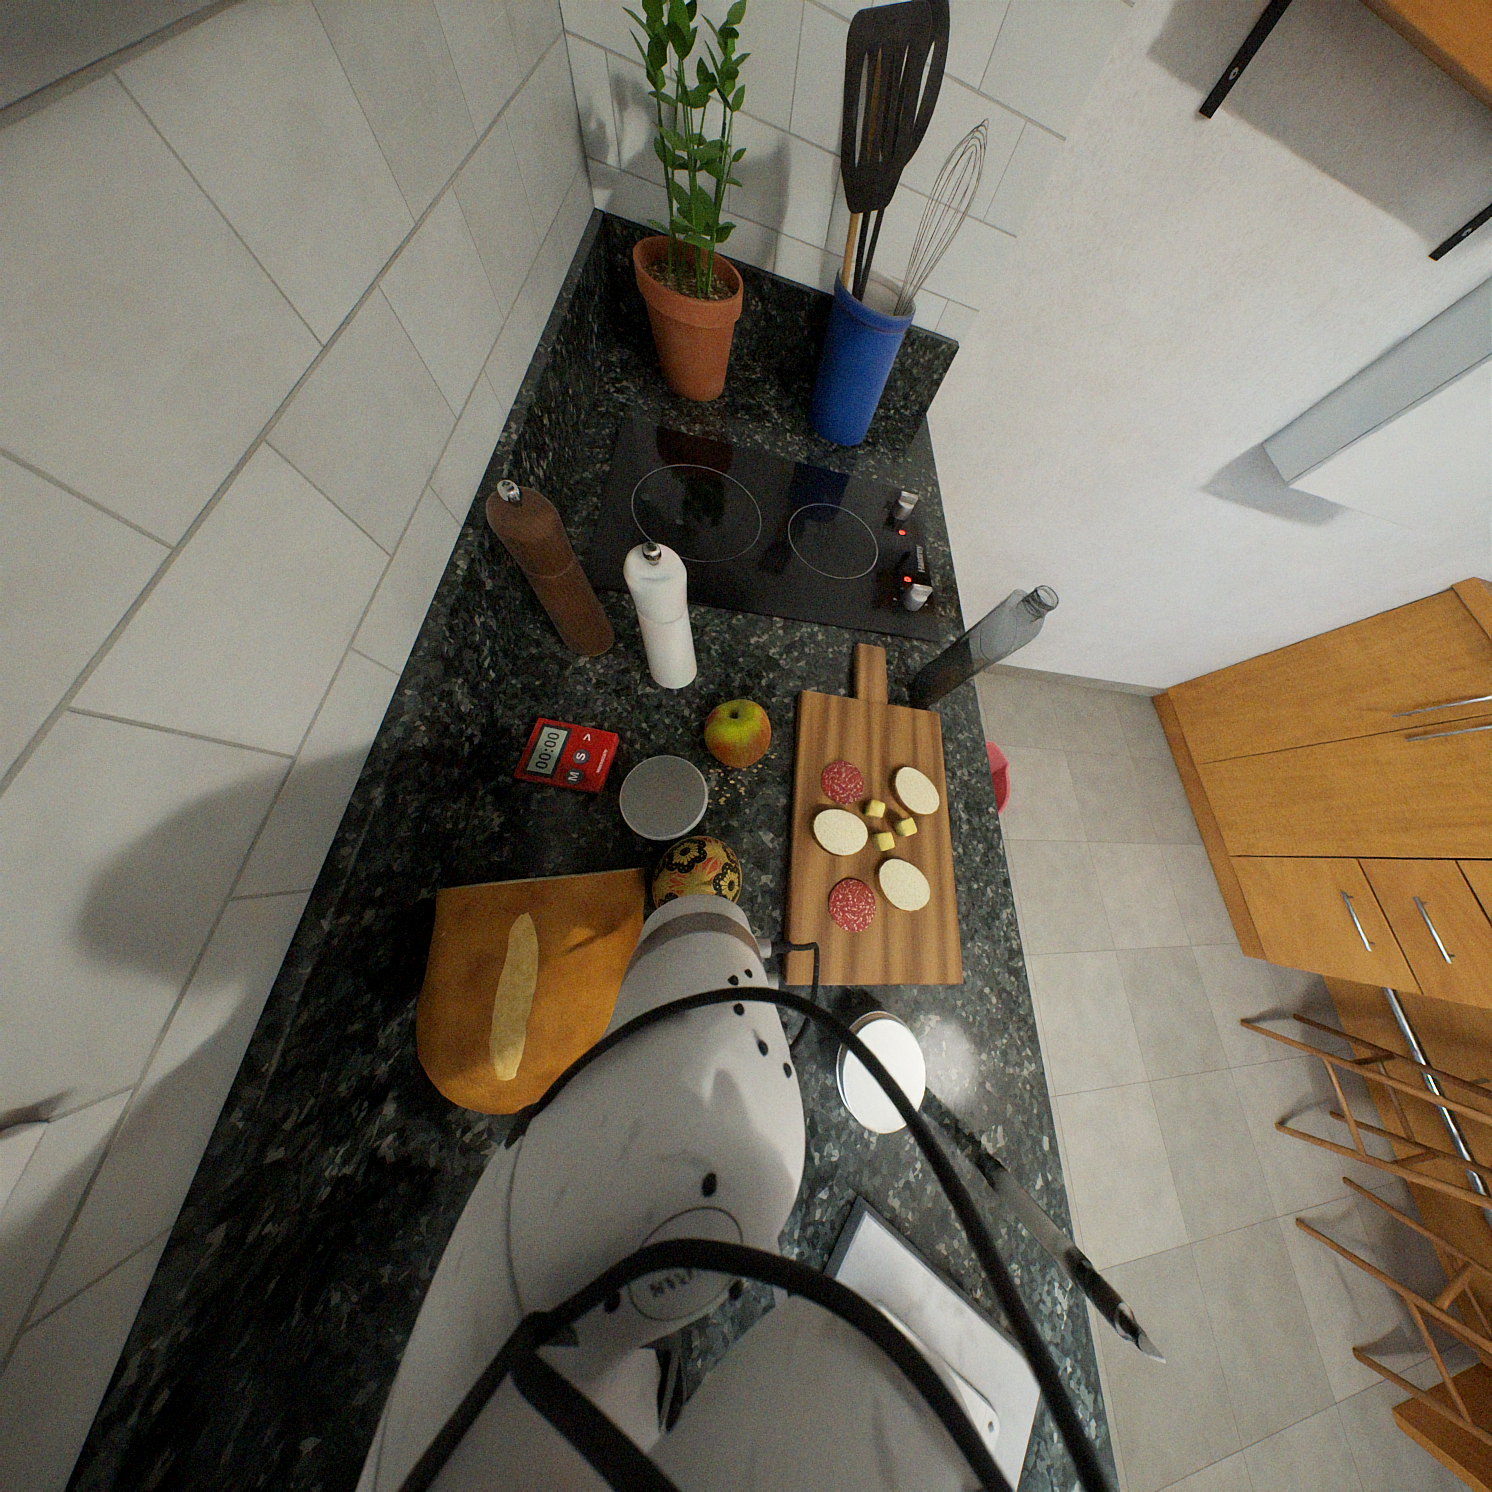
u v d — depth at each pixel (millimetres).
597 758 343
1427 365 585
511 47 310
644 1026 115
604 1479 56
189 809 155
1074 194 479
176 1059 157
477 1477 72
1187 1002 1434
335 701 211
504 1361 77
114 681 133
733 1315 260
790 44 389
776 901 356
